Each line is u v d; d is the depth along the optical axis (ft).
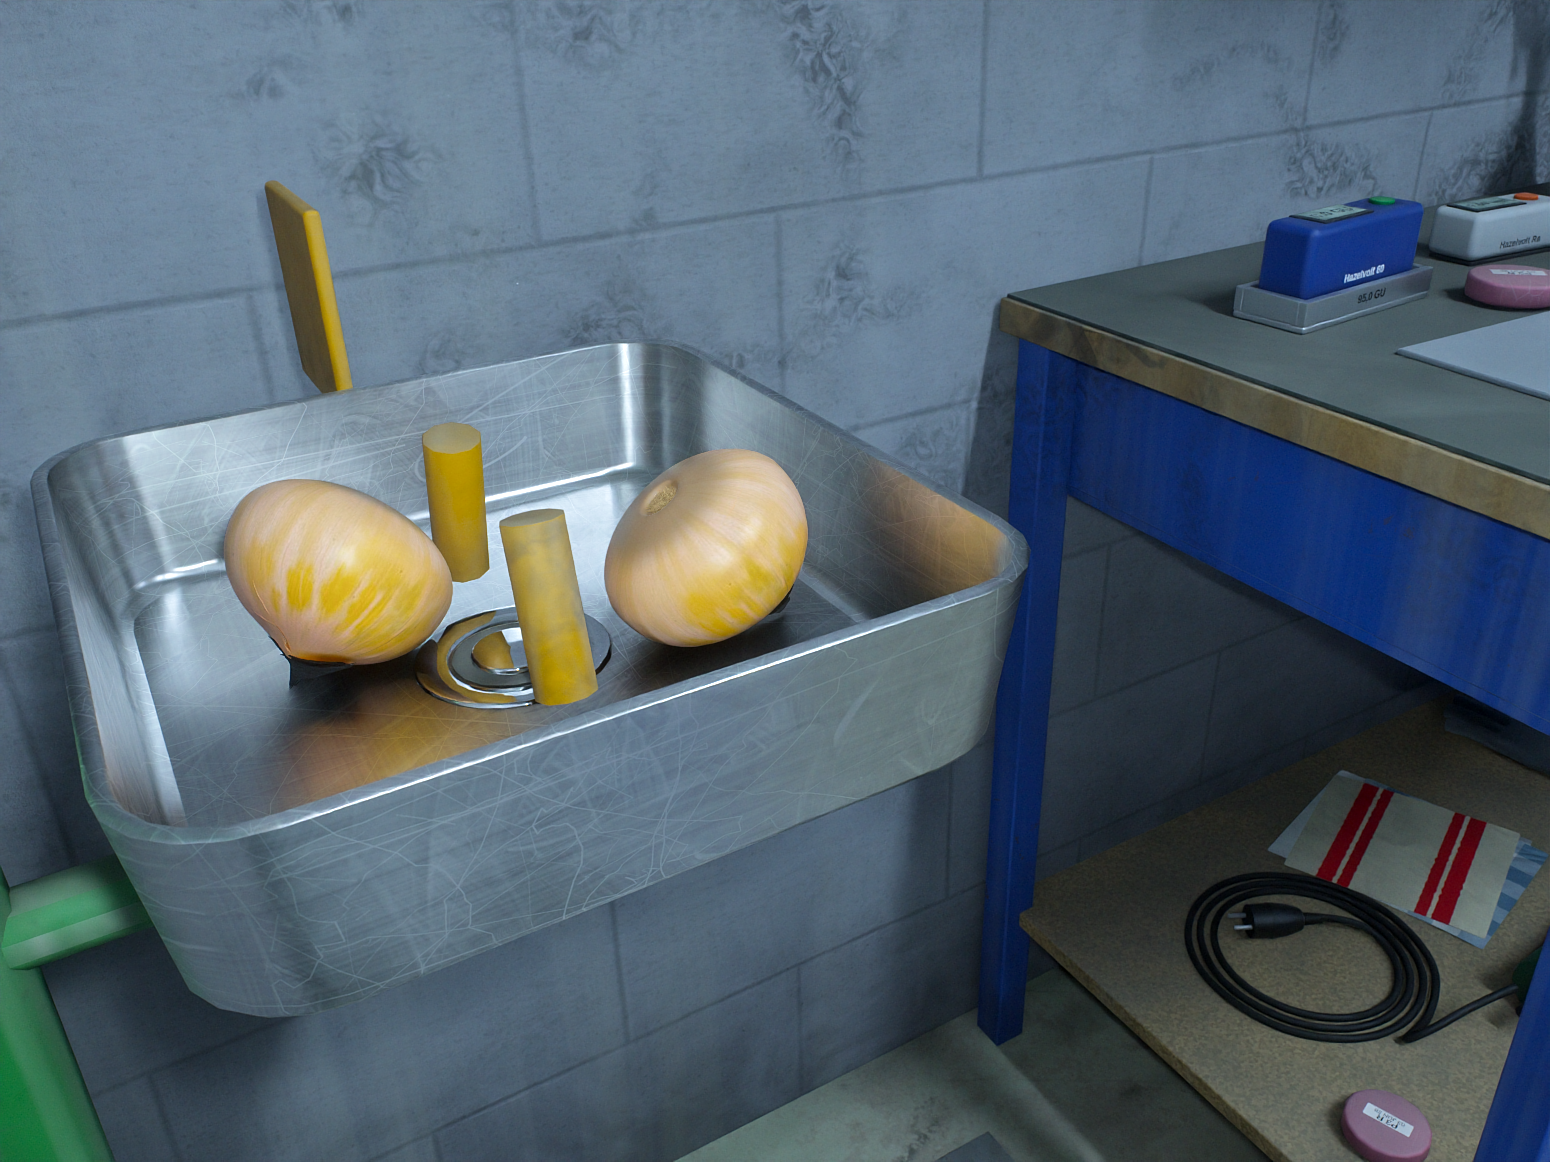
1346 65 4.179
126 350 2.681
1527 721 2.858
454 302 2.991
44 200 2.505
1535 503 2.542
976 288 3.762
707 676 1.223
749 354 3.454
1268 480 3.311
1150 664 4.908
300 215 1.905
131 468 1.848
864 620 1.756
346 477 2.006
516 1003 3.939
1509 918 4.673
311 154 2.713
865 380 3.687
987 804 4.736
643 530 1.623
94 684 1.288
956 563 1.579
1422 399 2.921
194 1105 3.491
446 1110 3.964
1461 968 4.465
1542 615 2.764
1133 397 3.655
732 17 3.064
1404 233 3.503
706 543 1.566
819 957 4.588
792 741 1.315
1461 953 4.527
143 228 2.609
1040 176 3.720
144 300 2.661
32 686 2.849
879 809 4.442
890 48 3.311
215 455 1.901
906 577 1.677
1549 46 4.667
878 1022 4.917
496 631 1.760
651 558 1.593
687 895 4.131
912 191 3.516
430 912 1.173
